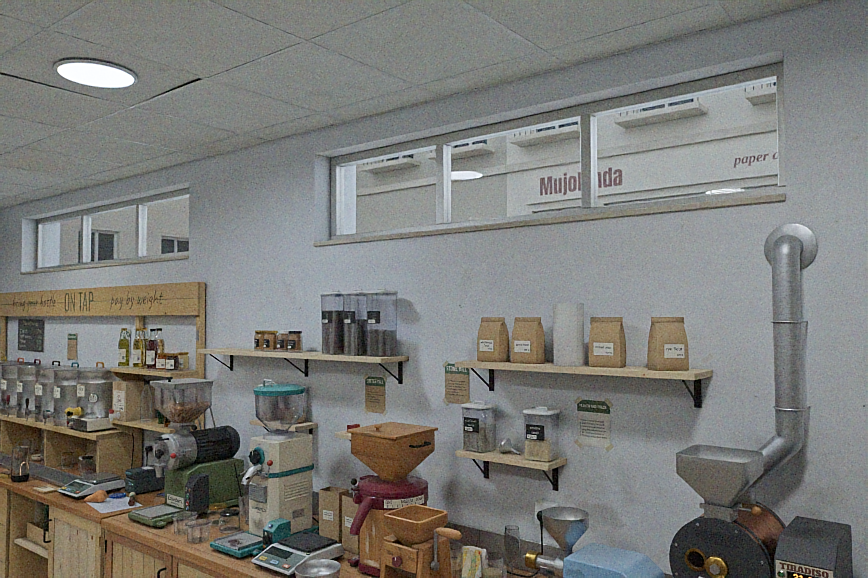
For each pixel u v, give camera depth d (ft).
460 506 9.528
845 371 6.707
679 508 7.663
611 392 8.193
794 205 7.022
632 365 8.040
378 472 8.902
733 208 7.387
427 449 8.923
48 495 13.191
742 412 7.279
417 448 8.765
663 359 7.266
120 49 8.073
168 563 10.040
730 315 7.378
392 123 10.510
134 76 8.937
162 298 14.024
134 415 13.941
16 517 14.316
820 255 6.865
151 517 10.690
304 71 8.800
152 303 14.258
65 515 12.569
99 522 11.721
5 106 10.259
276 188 12.210
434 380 9.871
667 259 7.815
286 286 11.972
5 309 18.994
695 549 6.394
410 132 10.278
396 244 10.395
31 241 19.195
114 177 15.484
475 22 7.349
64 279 17.332
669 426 7.753
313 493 11.334
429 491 9.876
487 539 9.182
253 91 9.578
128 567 10.774
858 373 6.640
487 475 9.239
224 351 12.005
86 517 12.012
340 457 11.028
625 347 7.851
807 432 6.896
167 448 11.086
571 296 8.552
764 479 6.861
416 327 10.107
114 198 15.921
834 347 6.770
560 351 8.021
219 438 11.565
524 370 8.227
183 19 7.259
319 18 7.236
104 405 14.539
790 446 6.666
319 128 11.444
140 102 10.065
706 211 7.561
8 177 15.466
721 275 7.445
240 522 10.934
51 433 15.629
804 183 6.971
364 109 10.422
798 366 6.683
